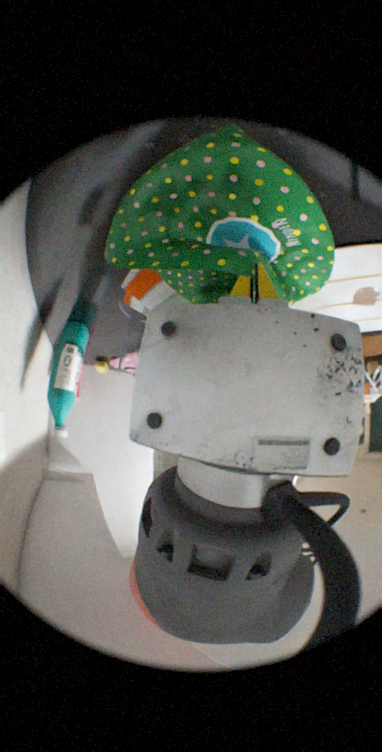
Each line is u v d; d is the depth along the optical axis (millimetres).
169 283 180
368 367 1791
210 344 54
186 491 59
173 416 56
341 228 58
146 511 62
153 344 60
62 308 217
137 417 60
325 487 2119
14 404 175
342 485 1981
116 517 613
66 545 138
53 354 440
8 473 116
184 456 55
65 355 257
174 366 57
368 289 114
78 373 315
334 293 156
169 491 65
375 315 152
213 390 53
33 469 259
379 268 70
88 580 83
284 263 102
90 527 232
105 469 637
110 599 64
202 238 92
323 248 60
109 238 76
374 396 798
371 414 3249
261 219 58
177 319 58
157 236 83
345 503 53
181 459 67
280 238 69
